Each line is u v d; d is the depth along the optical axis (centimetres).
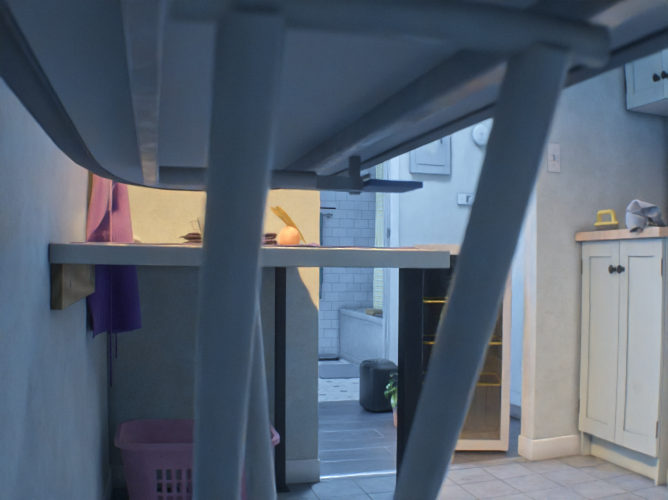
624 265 293.9
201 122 56.2
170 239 277.8
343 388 516.8
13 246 85.8
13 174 84.8
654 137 343.4
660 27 30.3
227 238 23.1
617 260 299.0
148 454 223.2
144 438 255.6
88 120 54.4
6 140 79.6
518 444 331.5
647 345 277.7
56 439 122.9
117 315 195.1
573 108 329.6
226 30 20.1
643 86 323.6
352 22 20.8
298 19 20.4
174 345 277.3
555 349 324.0
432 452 31.1
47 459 110.9
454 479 293.9
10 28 30.5
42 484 104.2
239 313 24.7
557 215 325.6
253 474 49.9
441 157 490.7
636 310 285.9
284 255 128.0
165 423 258.7
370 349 600.0
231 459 28.4
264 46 20.2
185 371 278.2
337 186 68.5
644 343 279.8
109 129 58.5
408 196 486.7
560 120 327.3
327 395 488.0
